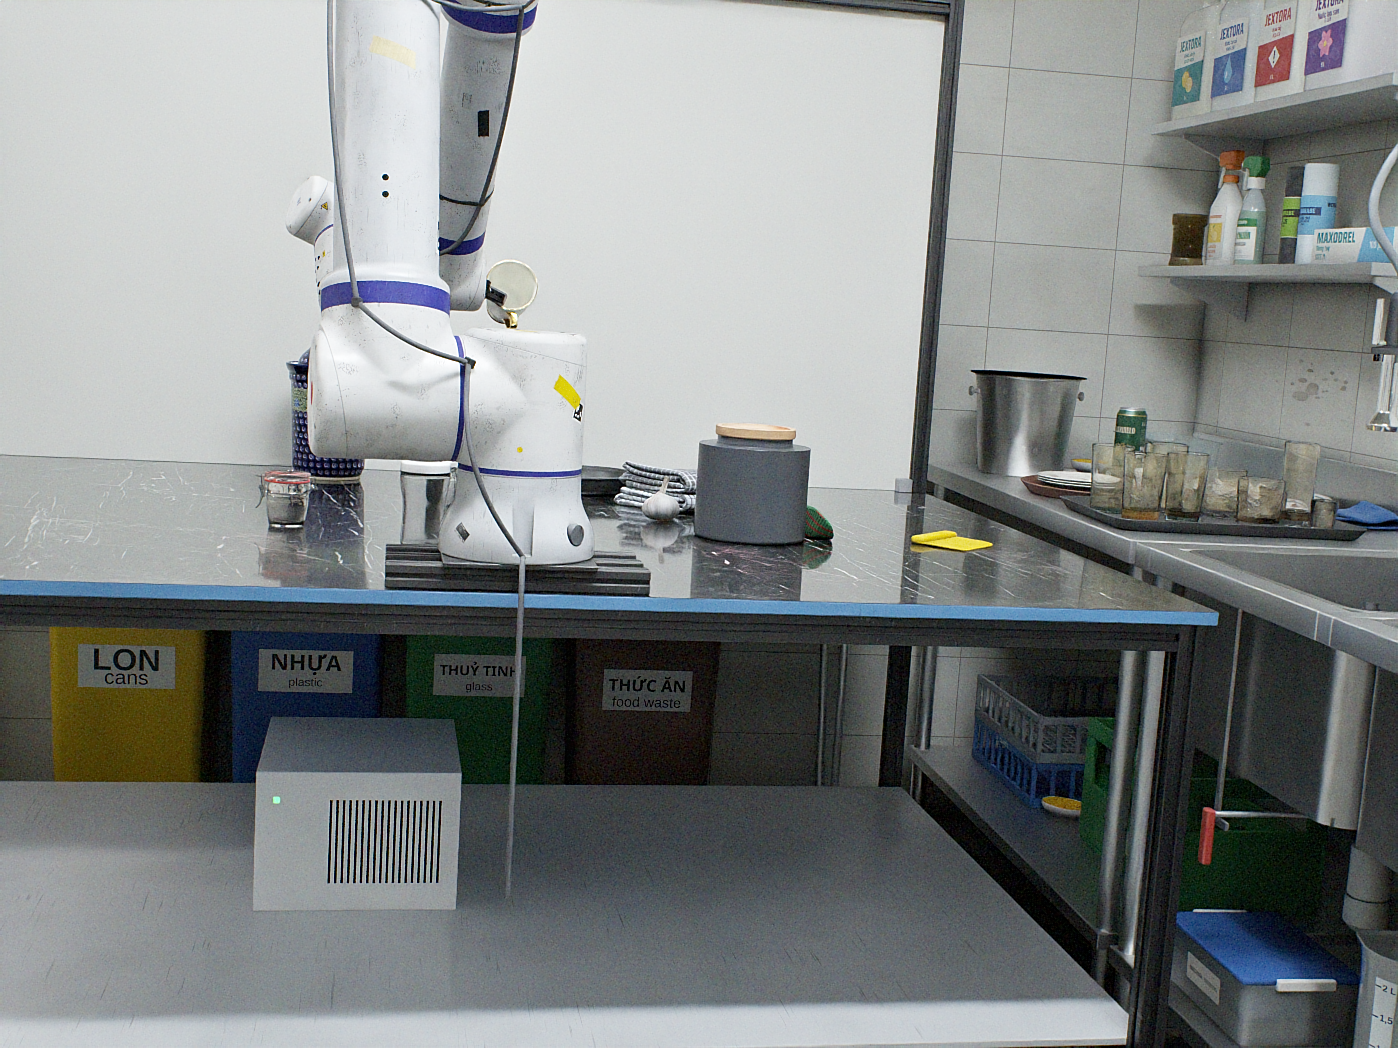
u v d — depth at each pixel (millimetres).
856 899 2864
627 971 2502
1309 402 3556
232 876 2793
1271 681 2375
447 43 2273
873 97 3383
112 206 3156
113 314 3184
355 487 3020
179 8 3127
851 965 2577
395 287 2023
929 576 2410
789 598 2162
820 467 3475
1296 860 2990
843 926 2736
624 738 3635
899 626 2188
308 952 2500
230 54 3154
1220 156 3692
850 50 3362
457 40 2249
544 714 3603
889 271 3441
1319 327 3527
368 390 2005
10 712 3777
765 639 2158
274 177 3200
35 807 3081
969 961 2621
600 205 3317
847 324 3441
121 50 3119
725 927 2701
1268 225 3764
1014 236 3964
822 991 2473
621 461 3398
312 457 3080
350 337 2020
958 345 3982
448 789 2675
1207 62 3618
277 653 3493
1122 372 4051
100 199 3150
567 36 3259
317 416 2001
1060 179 3961
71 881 2727
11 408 3175
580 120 3287
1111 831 2851
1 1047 2142
